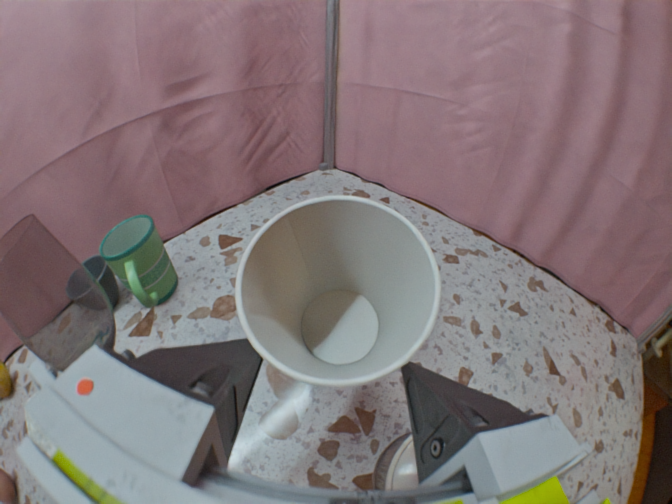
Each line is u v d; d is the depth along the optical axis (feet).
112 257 0.666
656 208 0.417
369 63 1.339
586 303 0.933
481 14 0.697
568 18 0.358
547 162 0.909
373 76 1.376
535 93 0.776
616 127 0.494
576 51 0.452
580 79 0.533
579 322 0.842
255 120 1.384
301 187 1.785
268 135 1.546
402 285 0.435
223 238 1.312
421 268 0.356
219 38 0.881
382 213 0.386
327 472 0.511
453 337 0.875
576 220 0.912
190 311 0.929
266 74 1.252
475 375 0.738
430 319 0.282
